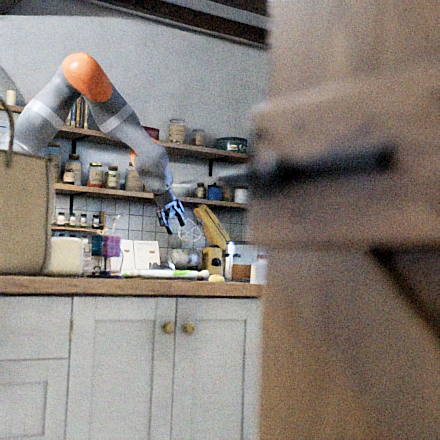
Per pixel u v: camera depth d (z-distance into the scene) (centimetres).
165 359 212.4
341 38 66.1
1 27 455.1
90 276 209.1
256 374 230.1
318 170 63.1
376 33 62.8
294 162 65.6
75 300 197.9
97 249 211.6
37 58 466.8
